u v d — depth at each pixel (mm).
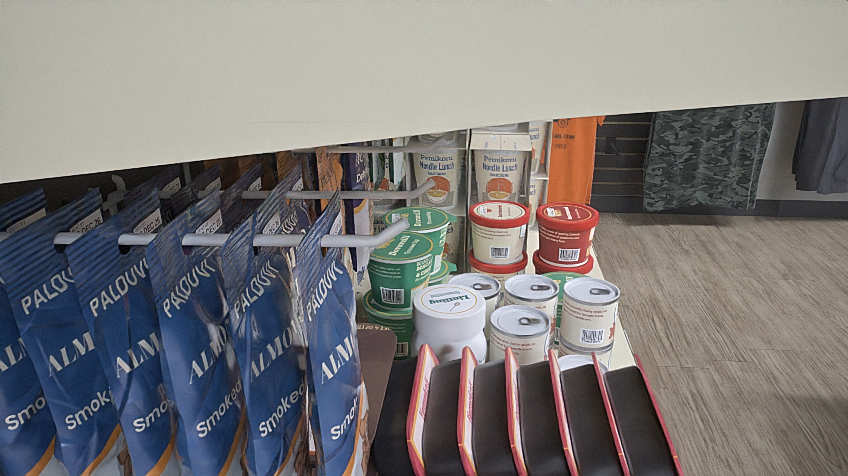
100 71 134
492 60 125
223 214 351
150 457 268
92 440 269
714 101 124
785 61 120
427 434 484
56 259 254
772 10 117
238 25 127
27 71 135
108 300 243
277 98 132
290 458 273
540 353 685
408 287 807
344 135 134
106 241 241
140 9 128
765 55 120
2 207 261
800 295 2425
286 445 267
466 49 125
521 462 460
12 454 264
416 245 824
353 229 572
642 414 496
